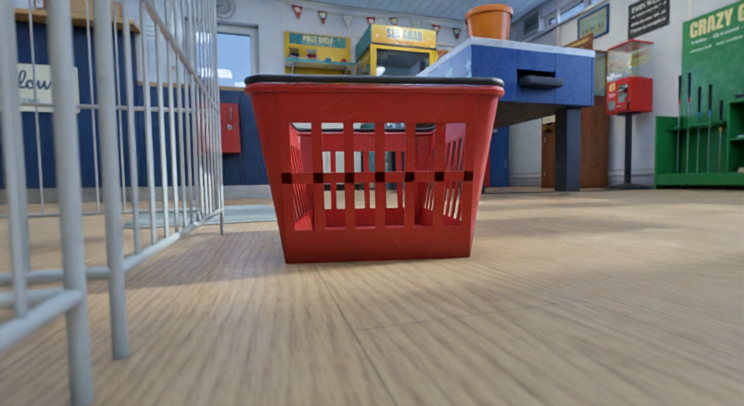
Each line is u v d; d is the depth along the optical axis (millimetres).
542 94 2033
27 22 2188
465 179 479
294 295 344
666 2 3451
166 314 298
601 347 229
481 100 461
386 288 362
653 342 235
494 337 246
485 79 453
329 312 297
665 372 198
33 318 139
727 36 2999
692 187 3289
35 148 2226
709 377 193
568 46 4218
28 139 2214
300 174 456
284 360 218
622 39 3886
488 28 2103
